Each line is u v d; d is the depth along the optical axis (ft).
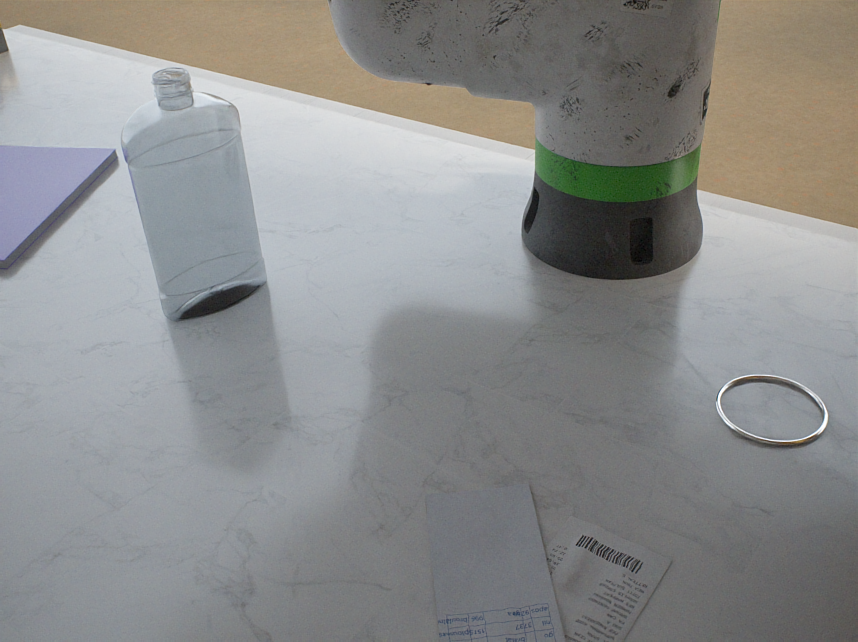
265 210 2.926
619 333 2.317
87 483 1.965
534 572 1.715
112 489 1.947
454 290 2.507
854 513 1.806
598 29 2.189
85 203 3.018
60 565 1.786
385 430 2.060
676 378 2.164
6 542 1.839
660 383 2.152
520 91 2.397
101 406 2.171
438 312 2.425
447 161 3.156
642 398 2.111
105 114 3.629
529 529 1.800
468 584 1.705
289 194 3.008
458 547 1.777
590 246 2.493
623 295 2.453
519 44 2.274
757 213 2.796
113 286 2.598
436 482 1.923
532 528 1.801
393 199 2.949
